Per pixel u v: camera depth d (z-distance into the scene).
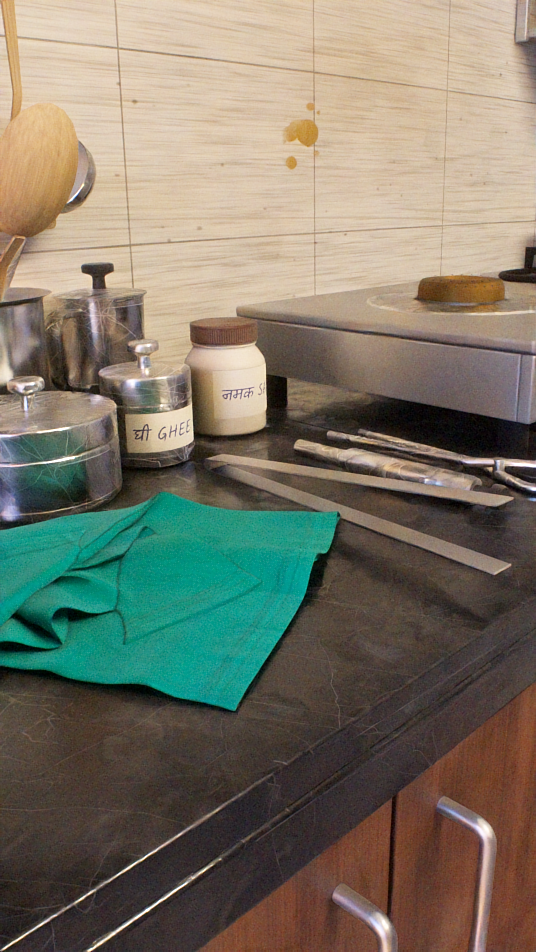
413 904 0.477
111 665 0.383
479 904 0.463
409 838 0.454
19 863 0.272
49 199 0.597
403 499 0.594
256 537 0.524
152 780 0.311
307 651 0.399
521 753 0.540
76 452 0.559
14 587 0.416
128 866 0.271
